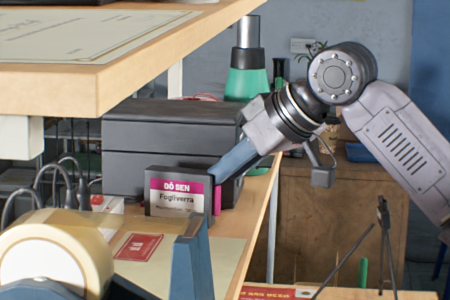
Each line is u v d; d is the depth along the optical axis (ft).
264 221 8.871
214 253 3.202
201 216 2.378
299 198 8.761
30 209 14.935
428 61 13.181
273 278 9.007
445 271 13.722
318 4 13.489
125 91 1.212
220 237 3.380
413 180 3.070
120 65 1.175
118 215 3.410
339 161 8.957
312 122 3.209
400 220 8.666
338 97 3.098
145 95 12.490
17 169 14.165
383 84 3.146
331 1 13.448
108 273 2.368
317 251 8.868
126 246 3.249
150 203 3.521
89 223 2.394
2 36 1.488
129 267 3.041
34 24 1.710
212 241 3.332
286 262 8.944
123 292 2.462
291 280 8.984
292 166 8.721
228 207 3.698
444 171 3.014
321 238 8.829
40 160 12.344
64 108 1.084
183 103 3.915
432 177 3.038
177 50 1.587
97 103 1.078
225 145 3.635
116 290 2.463
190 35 1.717
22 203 14.931
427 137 3.022
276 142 3.253
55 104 1.085
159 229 3.462
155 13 1.988
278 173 8.682
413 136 3.036
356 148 9.506
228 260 3.133
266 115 3.260
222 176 3.438
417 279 13.392
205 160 3.663
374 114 3.082
